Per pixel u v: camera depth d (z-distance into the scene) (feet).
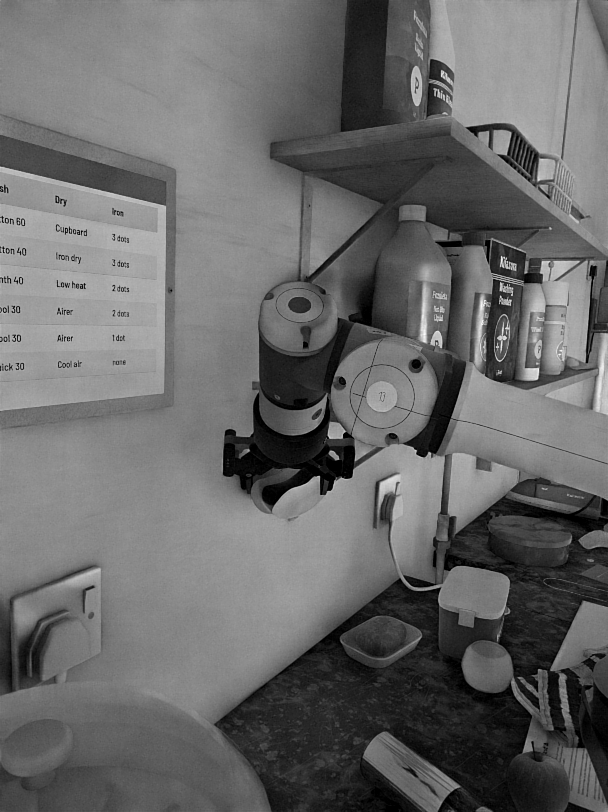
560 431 1.165
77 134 1.643
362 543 3.423
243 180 2.226
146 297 1.857
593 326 9.092
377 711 2.582
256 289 2.364
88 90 1.656
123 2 1.715
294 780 2.177
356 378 1.152
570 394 8.371
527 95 5.049
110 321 1.756
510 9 4.446
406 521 3.931
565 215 3.485
